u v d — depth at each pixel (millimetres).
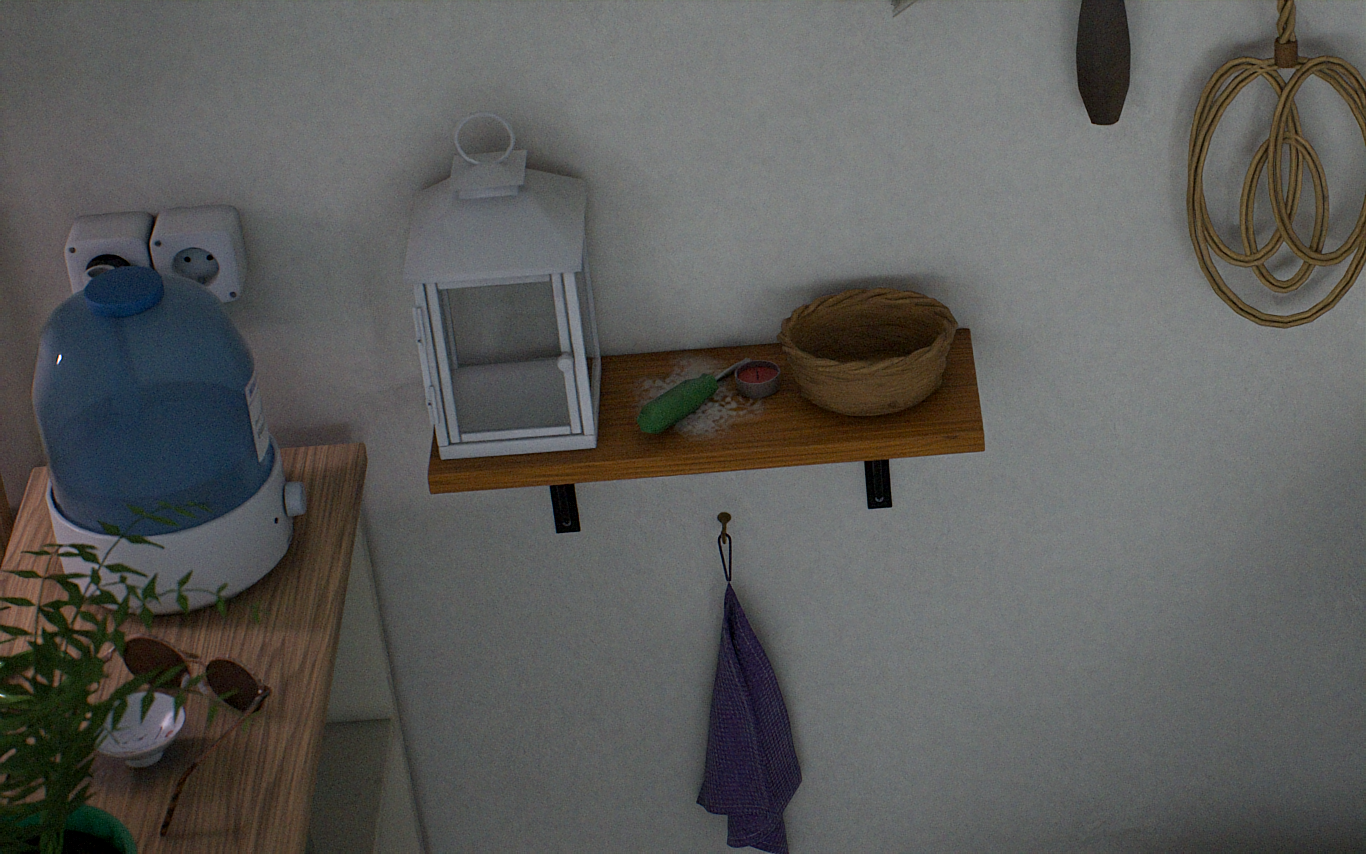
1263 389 2814
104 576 2454
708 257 2690
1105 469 2842
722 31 2582
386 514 2794
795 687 2936
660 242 2678
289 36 2546
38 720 2043
